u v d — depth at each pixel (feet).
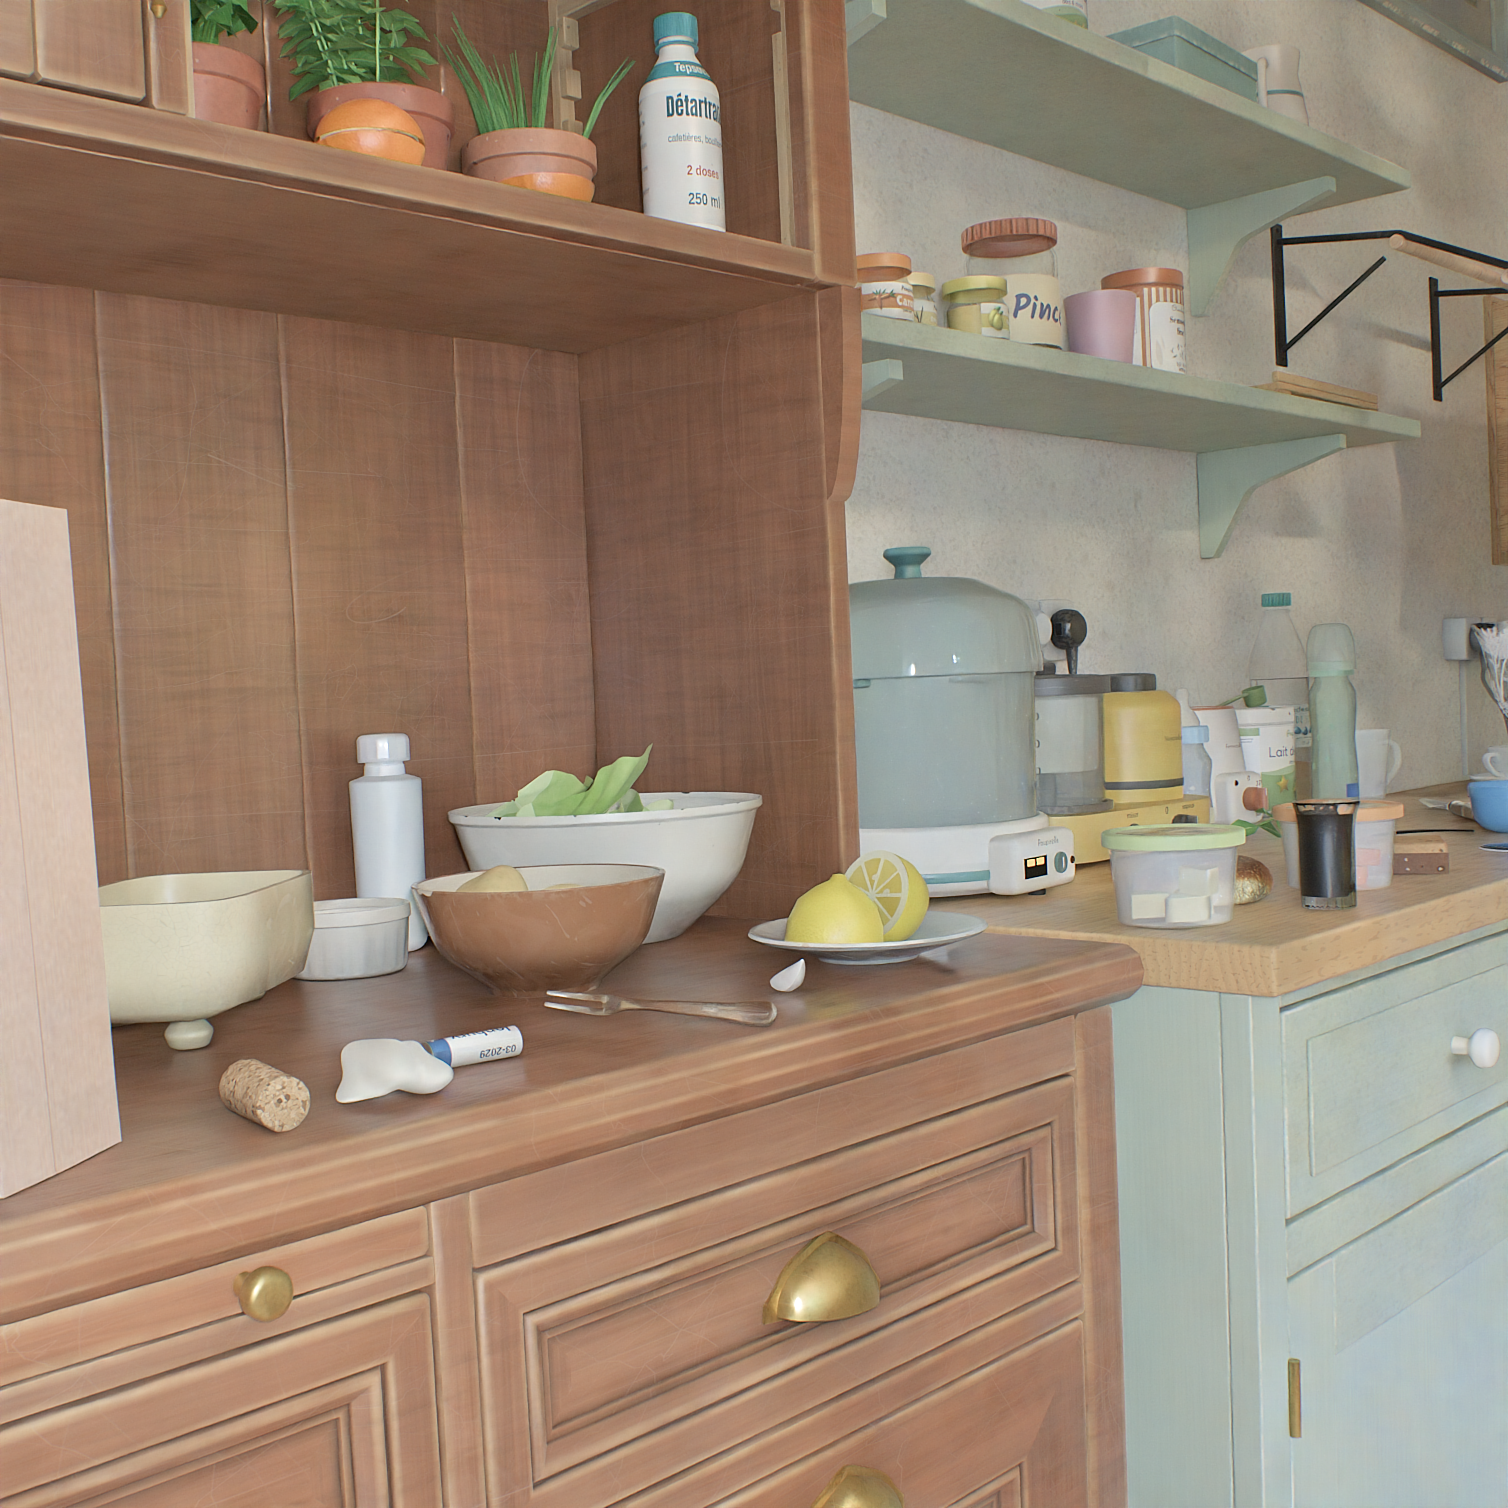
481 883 3.349
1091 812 5.132
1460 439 8.978
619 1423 2.635
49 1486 1.994
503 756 4.363
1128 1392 3.765
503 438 4.365
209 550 3.788
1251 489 6.899
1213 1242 3.596
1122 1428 3.612
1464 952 4.280
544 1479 2.526
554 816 3.651
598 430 4.505
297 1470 2.259
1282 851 5.208
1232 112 5.777
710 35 4.134
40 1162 2.094
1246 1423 3.566
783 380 4.041
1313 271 7.801
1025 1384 3.363
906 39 4.989
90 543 3.594
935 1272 3.209
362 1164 2.240
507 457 4.374
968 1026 3.157
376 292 3.755
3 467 3.463
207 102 3.181
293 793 3.936
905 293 4.686
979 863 4.366
